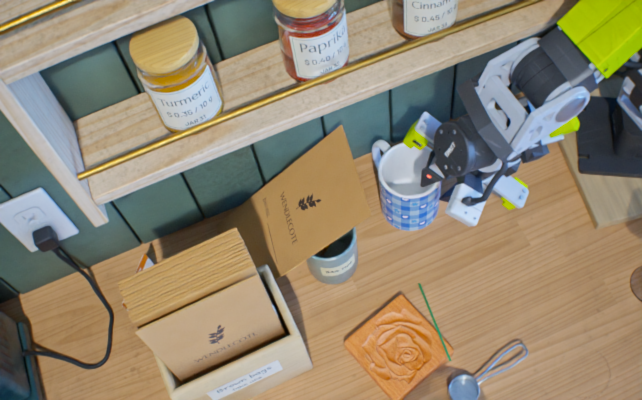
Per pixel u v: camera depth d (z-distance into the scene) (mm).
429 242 958
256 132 709
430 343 877
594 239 931
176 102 664
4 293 970
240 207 977
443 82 950
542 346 874
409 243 961
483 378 866
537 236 943
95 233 936
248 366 789
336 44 683
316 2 634
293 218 899
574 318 885
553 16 734
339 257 871
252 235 948
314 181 886
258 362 792
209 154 709
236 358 812
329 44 676
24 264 931
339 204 849
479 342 887
